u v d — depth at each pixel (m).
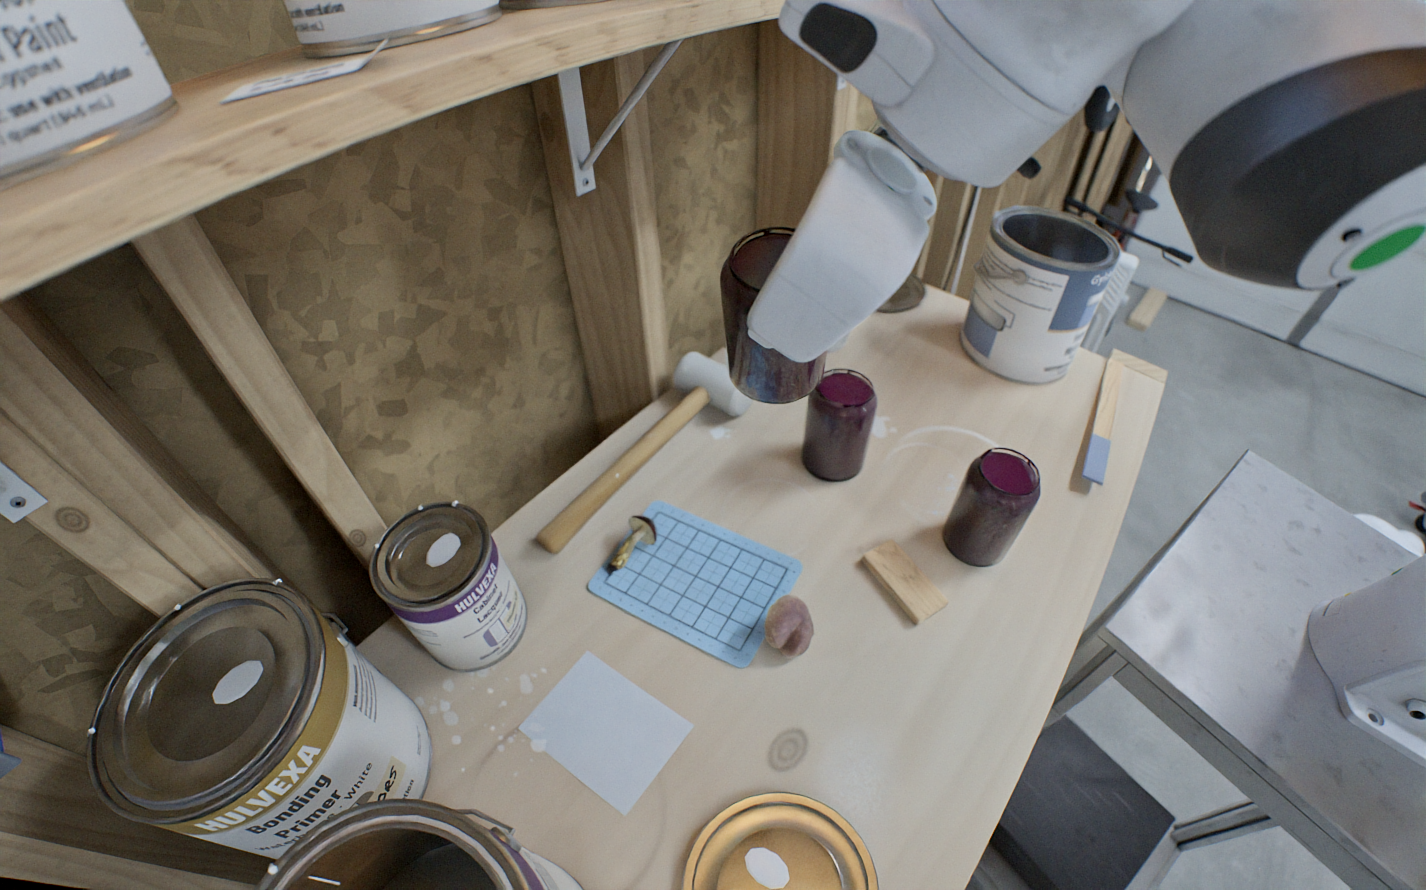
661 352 0.764
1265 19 0.162
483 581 0.479
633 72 0.511
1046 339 0.723
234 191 0.175
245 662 0.354
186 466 0.482
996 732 0.479
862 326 0.880
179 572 0.394
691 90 0.758
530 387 0.804
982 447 0.706
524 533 0.648
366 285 0.550
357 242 0.522
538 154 0.631
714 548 0.623
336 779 0.358
